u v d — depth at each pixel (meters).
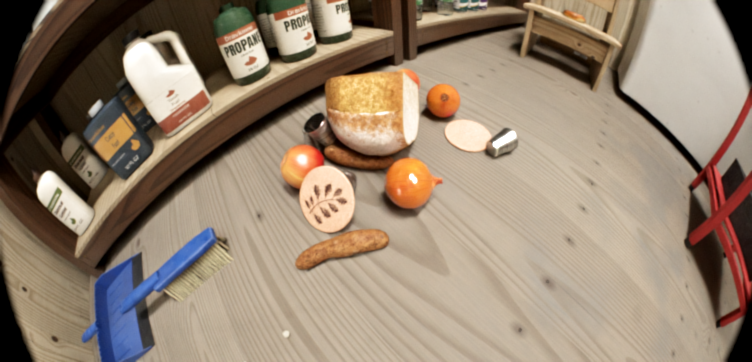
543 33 0.573
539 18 0.541
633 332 0.159
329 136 0.385
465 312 0.248
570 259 0.262
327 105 0.357
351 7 0.806
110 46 0.253
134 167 0.310
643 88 0.410
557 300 0.232
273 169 0.426
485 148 0.402
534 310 0.232
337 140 0.455
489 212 0.328
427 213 0.338
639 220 0.265
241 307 0.269
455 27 0.694
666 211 0.254
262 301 0.275
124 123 0.251
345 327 0.251
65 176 0.262
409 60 0.672
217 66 0.616
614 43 0.371
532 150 0.397
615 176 0.336
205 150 0.412
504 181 0.359
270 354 0.230
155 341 0.216
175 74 0.291
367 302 0.269
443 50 0.726
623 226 0.269
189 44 0.487
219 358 0.219
